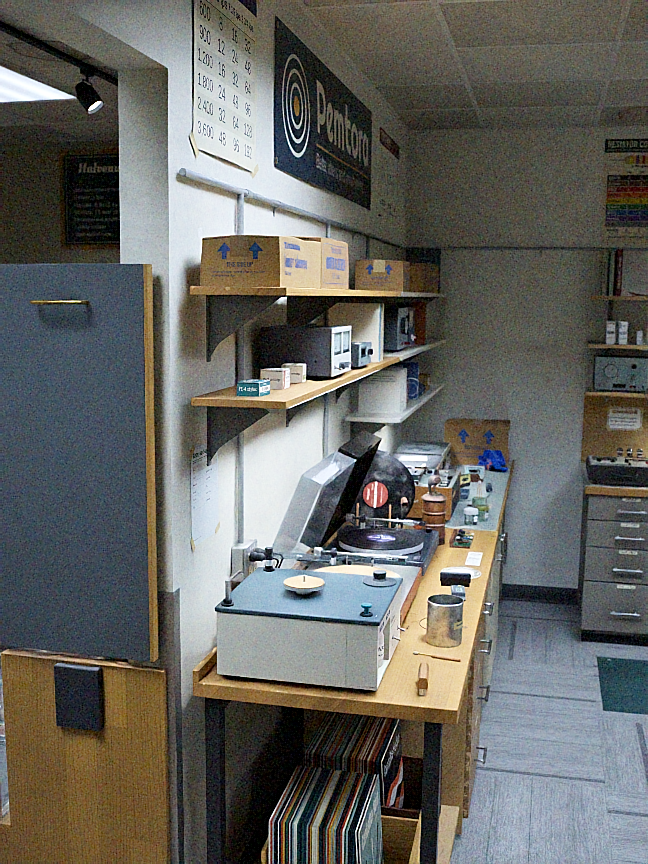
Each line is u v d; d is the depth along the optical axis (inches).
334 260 106.48
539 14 124.76
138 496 86.81
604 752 150.20
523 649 194.66
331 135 142.71
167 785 92.37
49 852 96.18
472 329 219.67
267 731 123.95
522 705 167.71
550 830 127.79
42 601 90.68
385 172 190.23
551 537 222.32
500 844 124.43
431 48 143.59
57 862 96.13
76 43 74.45
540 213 212.60
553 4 120.42
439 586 123.88
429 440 225.61
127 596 88.53
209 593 99.67
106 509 87.74
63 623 90.50
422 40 139.11
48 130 219.64
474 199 215.42
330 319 139.50
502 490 185.84
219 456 100.86
